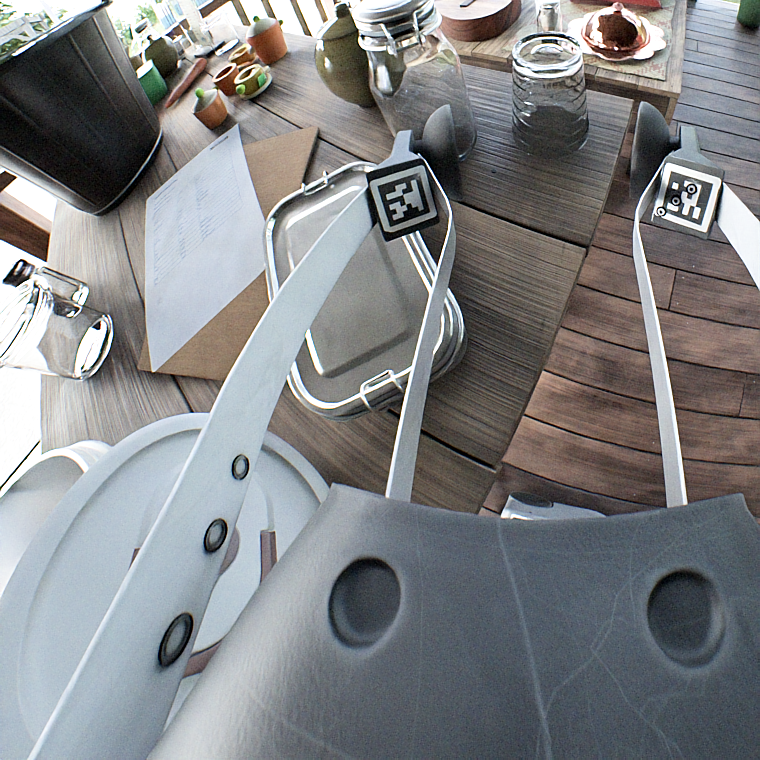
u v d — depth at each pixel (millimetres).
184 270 189
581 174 294
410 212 94
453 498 106
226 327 162
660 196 97
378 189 87
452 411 152
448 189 115
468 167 305
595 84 969
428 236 250
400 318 150
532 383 168
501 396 161
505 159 311
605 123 342
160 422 53
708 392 611
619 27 990
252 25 439
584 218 260
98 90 192
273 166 300
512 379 169
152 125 309
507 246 244
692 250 936
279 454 90
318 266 58
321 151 323
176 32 710
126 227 209
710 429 533
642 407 609
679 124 1360
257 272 206
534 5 1328
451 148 111
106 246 179
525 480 479
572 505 424
